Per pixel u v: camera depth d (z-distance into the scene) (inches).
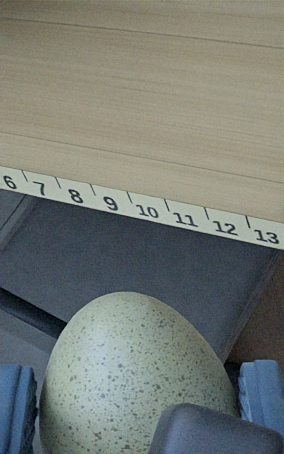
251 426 6.53
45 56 21.42
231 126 20.26
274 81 18.71
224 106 19.91
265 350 99.34
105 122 22.17
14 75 22.46
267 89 18.96
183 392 11.09
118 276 60.00
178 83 20.05
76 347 11.25
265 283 72.90
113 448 10.98
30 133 23.90
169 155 21.96
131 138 22.16
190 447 6.43
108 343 11.08
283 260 86.56
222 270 60.94
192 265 60.90
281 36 17.77
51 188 25.27
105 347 11.07
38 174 25.07
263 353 99.97
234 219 22.56
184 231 62.04
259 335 97.74
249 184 21.38
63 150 23.77
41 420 11.73
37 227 61.10
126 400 10.94
